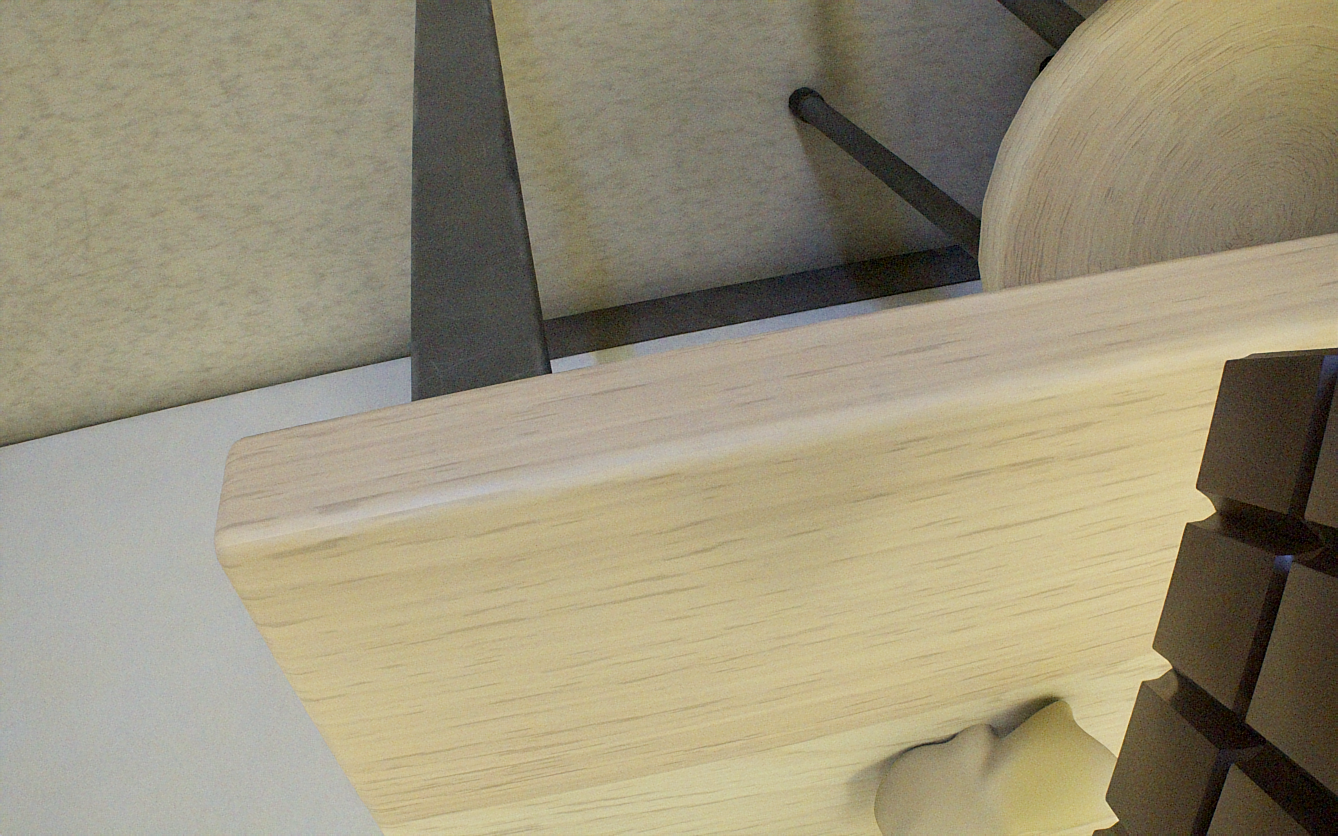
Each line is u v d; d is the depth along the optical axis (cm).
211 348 95.1
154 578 81.5
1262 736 8.5
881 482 17.5
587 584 17.8
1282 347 17.2
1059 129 45.8
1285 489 8.6
